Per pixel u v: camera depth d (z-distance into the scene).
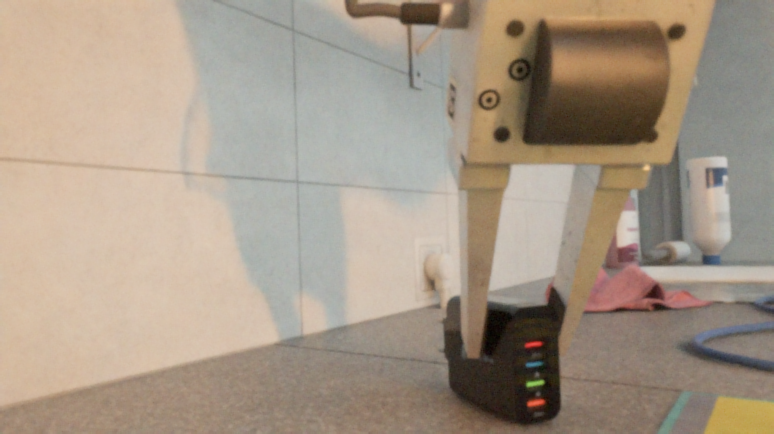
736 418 0.281
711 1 0.203
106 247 0.404
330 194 0.605
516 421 0.291
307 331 0.567
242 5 0.517
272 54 0.545
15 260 0.356
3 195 0.352
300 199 0.567
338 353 0.473
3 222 0.352
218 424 0.302
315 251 0.582
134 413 0.326
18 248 0.358
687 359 0.411
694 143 2.573
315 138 0.590
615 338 0.497
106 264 0.403
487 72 0.210
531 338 0.287
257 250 0.518
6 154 0.355
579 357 0.429
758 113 2.436
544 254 1.126
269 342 0.525
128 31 0.425
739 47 2.477
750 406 0.299
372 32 0.681
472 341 0.296
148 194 0.432
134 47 0.428
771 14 2.412
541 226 1.119
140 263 0.425
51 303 0.372
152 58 0.440
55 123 0.379
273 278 0.533
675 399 0.318
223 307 0.485
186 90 0.464
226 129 0.496
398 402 0.330
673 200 2.665
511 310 0.287
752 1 2.450
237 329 0.496
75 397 0.365
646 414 0.295
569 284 0.284
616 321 0.585
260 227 0.523
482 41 0.205
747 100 2.459
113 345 0.405
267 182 0.532
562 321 0.294
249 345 0.506
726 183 1.314
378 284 0.668
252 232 0.515
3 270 0.350
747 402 0.306
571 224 0.282
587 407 0.310
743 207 2.465
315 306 0.578
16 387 0.353
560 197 1.221
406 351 0.472
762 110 2.428
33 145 0.368
